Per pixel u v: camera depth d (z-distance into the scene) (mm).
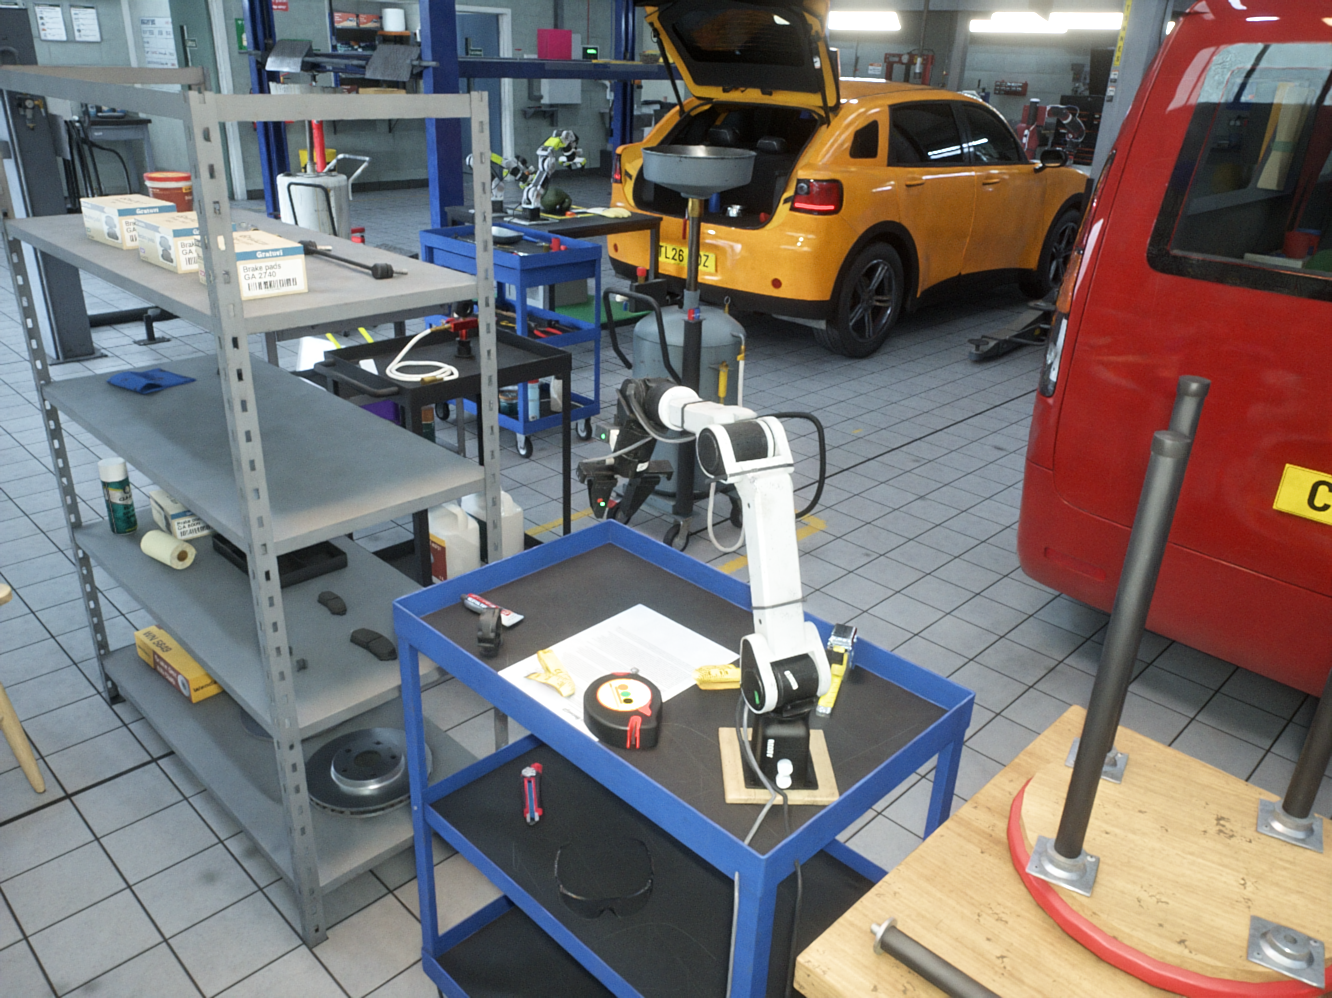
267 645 1739
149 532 2403
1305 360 2258
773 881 1094
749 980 1143
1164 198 2417
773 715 1199
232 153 10989
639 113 14324
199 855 2248
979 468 4567
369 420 2243
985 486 4372
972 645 3175
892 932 942
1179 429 981
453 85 7406
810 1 5303
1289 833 1047
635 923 1485
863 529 3928
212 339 6045
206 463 1986
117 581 2349
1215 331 2382
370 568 2409
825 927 1491
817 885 1566
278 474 1949
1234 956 905
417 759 1617
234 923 2079
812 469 4481
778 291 5687
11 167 5157
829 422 5067
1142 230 2466
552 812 1694
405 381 2783
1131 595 864
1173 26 2410
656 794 1168
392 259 1985
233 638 2109
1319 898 972
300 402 2337
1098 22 10129
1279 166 3488
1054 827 1050
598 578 1704
